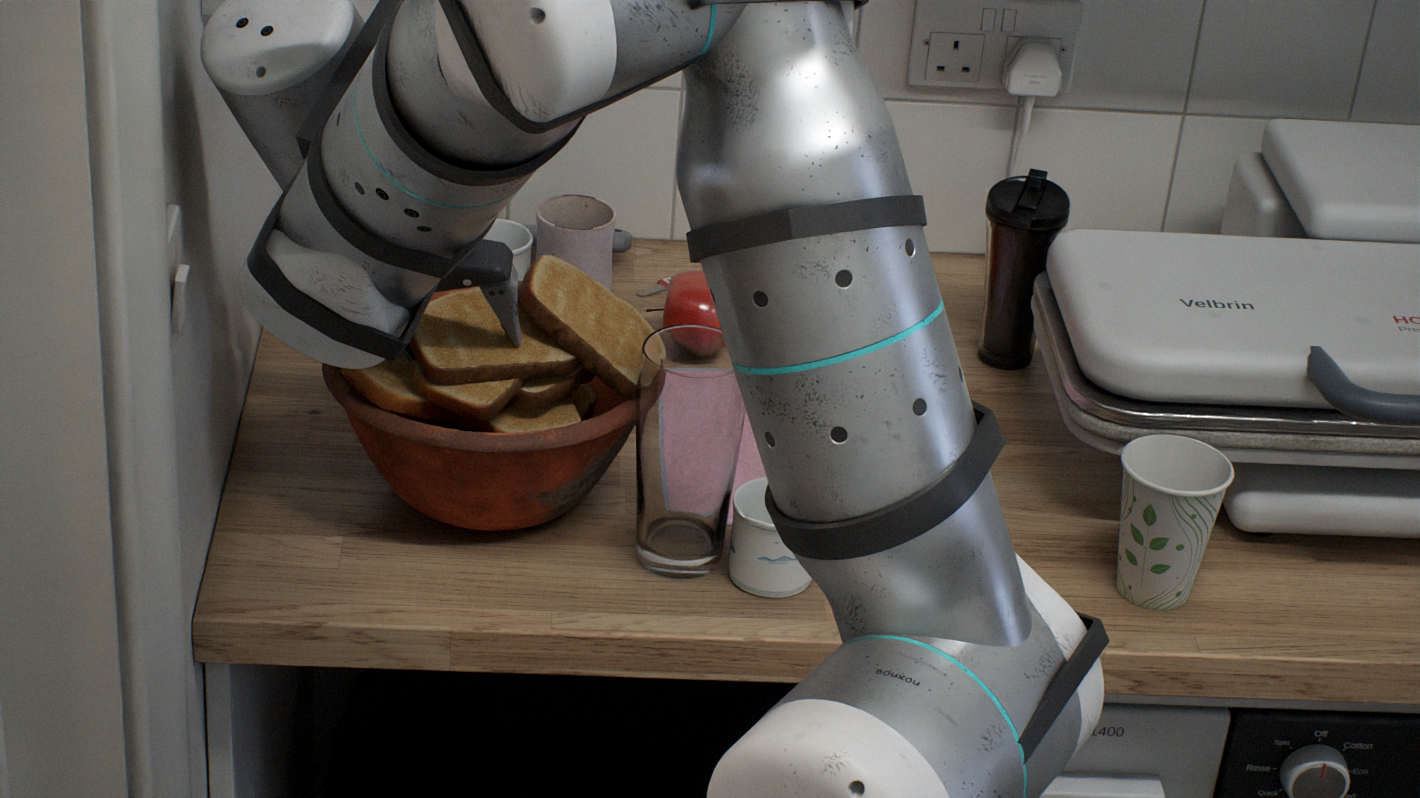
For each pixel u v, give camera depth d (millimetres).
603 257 2078
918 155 2207
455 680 2361
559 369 1735
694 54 1101
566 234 2053
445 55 1116
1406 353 1799
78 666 1395
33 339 1287
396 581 1751
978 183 2223
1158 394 1788
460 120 1173
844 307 1107
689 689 2375
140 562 1373
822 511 1143
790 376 1122
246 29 1480
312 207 1341
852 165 1096
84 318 1282
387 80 1205
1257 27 2154
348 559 1770
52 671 1397
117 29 1238
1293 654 1746
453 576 1761
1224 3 2142
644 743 2398
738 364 1147
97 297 1282
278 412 1939
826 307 1106
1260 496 1847
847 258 1102
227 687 1775
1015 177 2041
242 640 1706
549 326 1727
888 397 1120
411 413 1730
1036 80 2135
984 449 1158
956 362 1152
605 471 1816
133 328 1326
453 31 1095
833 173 1093
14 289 1272
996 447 1168
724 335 1152
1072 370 1836
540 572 1772
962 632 1166
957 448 1143
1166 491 1718
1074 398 1815
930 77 2158
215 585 1732
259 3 1491
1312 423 1796
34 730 1417
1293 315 1839
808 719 1112
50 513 1343
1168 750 1839
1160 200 2237
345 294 1366
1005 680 1161
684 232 2239
